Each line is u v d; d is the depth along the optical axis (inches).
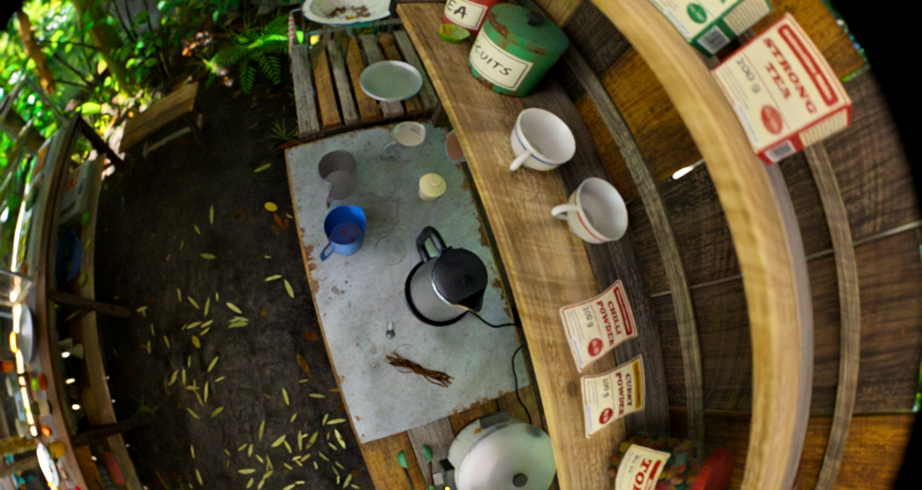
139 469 49.20
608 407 15.09
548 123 15.11
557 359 15.33
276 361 61.24
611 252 16.74
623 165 16.25
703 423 13.24
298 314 63.19
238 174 63.63
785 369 3.87
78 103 43.22
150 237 57.56
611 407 15.11
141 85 54.00
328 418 61.81
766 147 4.01
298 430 60.31
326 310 33.81
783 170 5.64
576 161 17.10
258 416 59.02
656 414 16.31
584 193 15.77
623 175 16.57
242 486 55.82
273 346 61.47
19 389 13.81
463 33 16.38
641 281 17.01
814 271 5.12
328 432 61.43
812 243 4.98
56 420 19.76
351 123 36.34
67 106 40.46
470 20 15.77
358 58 36.99
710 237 11.67
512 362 36.57
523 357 37.16
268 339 61.43
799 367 4.41
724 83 4.54
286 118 67.16
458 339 35.96
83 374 36.43
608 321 15.55
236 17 60.98
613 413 15.17
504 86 15.89
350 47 37.06
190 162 61.34
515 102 16.89
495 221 15.65
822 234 4.20
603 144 17.14
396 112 36.86
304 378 61.93
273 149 65.79
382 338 34.53
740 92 4.07
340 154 32.24
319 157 35.51
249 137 64.95
